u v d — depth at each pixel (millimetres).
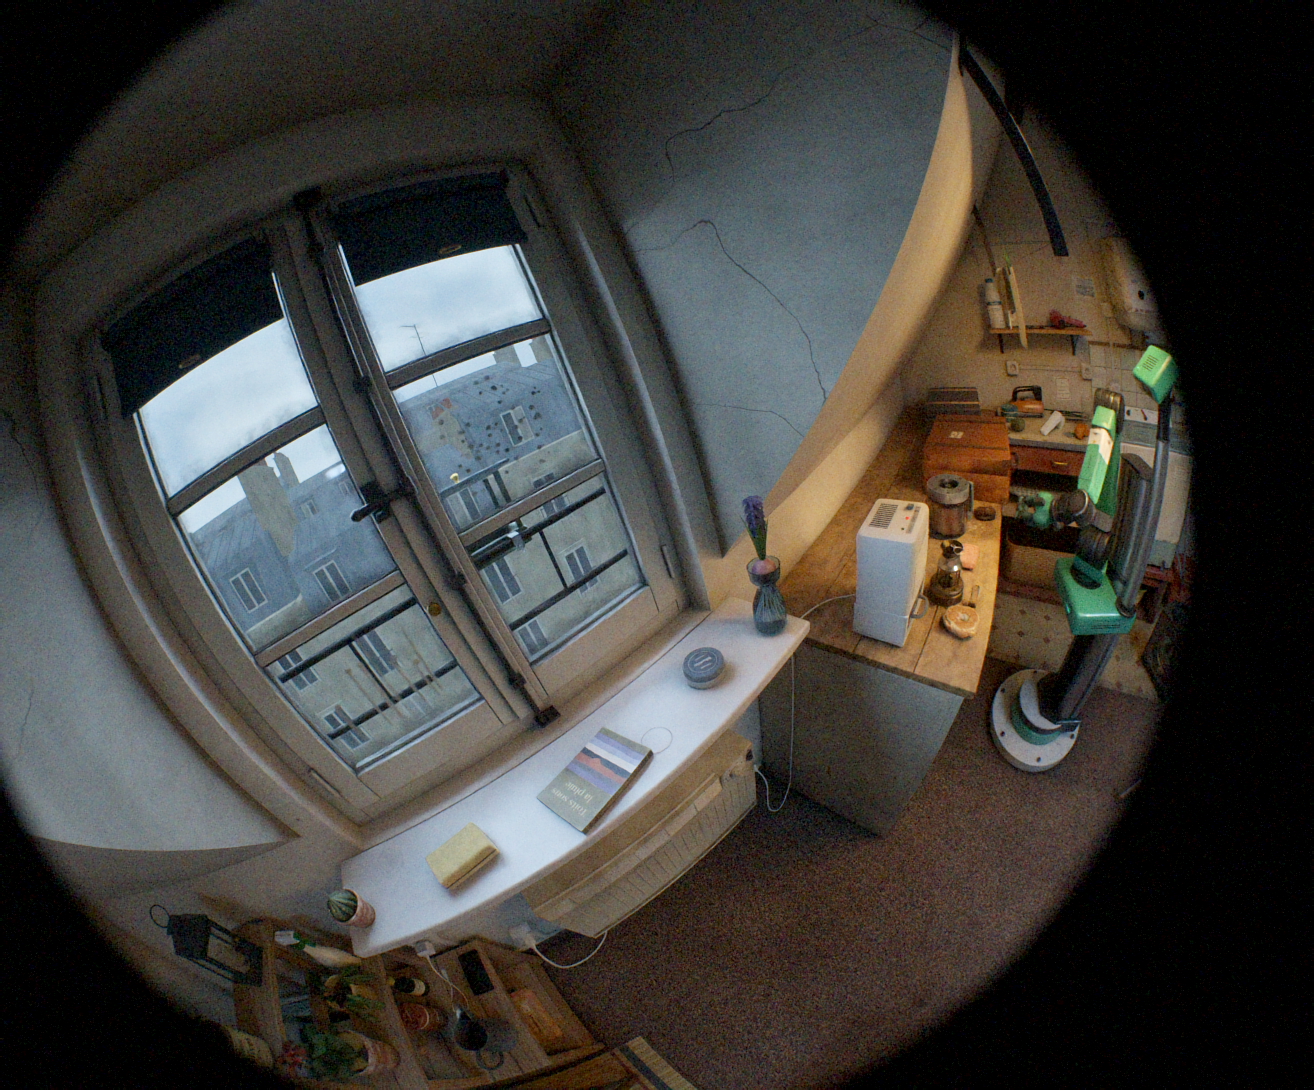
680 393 676
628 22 223
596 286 603
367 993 274
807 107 199
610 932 772
